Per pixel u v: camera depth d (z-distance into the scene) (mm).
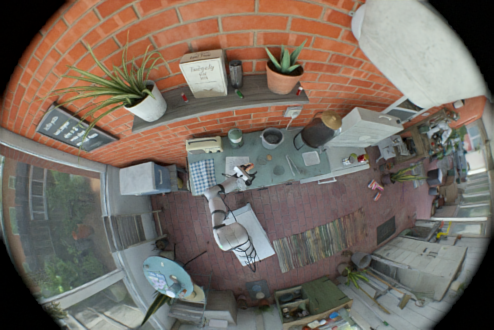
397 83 85
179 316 776
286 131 1108
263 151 1073
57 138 366
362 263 1430
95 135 563
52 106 182
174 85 478
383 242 1615
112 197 1096
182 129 870
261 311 1253
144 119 452
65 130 367
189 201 1831
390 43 52
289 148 1078
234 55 392
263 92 487
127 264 933
